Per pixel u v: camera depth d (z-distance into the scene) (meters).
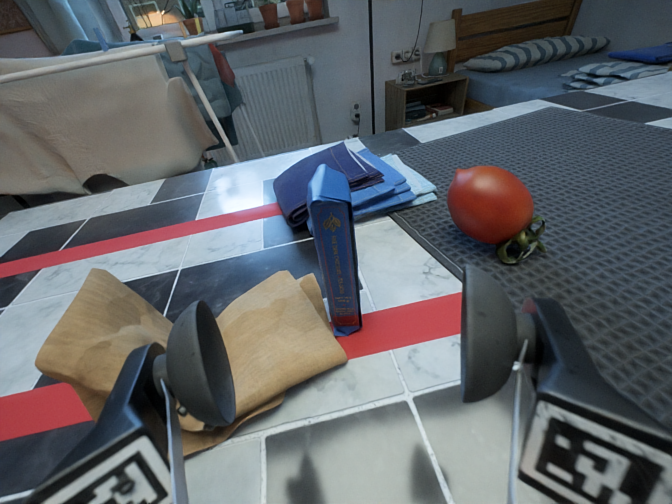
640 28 1.692
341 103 2.155
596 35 1.924
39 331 0.252
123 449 0.056
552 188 0.299
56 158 0.737
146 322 0.167
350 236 0.147
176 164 0.774
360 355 0.190
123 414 0.061
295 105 1.993
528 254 0.220
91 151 0.729
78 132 0.701
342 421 0.161
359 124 2.280
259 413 0.171
